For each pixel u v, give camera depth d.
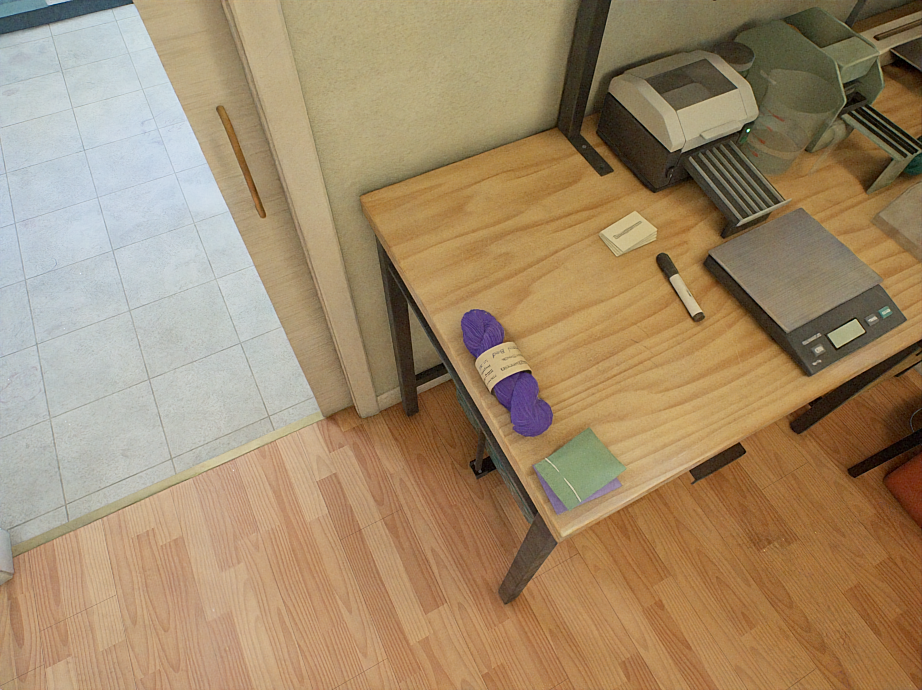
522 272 0.968
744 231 1.023
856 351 0.900
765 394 0.859
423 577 1.566
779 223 0.979
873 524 1.659
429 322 0.943
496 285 0.953
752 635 1.506
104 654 1.460
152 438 1.756
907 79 1.257
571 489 0.742
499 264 0.976
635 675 1.456
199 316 1.984
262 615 1.511
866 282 0.918
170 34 0.754
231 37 0.793
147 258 2.109
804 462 1.751
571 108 1.085
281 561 1.581
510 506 1.668
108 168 2.341
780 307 0.890
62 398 1.818
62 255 2.109
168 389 1.841
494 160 1.105
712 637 1.502
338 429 1.781
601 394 0.854
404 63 0.902
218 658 1.459
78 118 2.493
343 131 0.947
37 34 2.799
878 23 1.365
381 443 1.760
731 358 0.890
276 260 1.165
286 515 1.644
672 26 1.116
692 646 1.491
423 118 1.005
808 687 1.448
